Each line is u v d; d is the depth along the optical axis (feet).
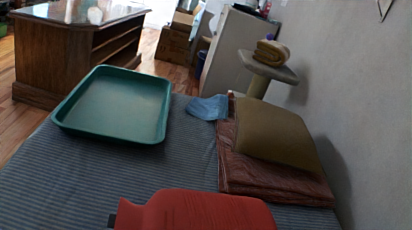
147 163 1.938
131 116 2.341
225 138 2.487
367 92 2.515
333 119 3.020
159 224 1.321
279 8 5.983
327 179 2.856
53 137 1.741
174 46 8.292
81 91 2.310
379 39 2.447
